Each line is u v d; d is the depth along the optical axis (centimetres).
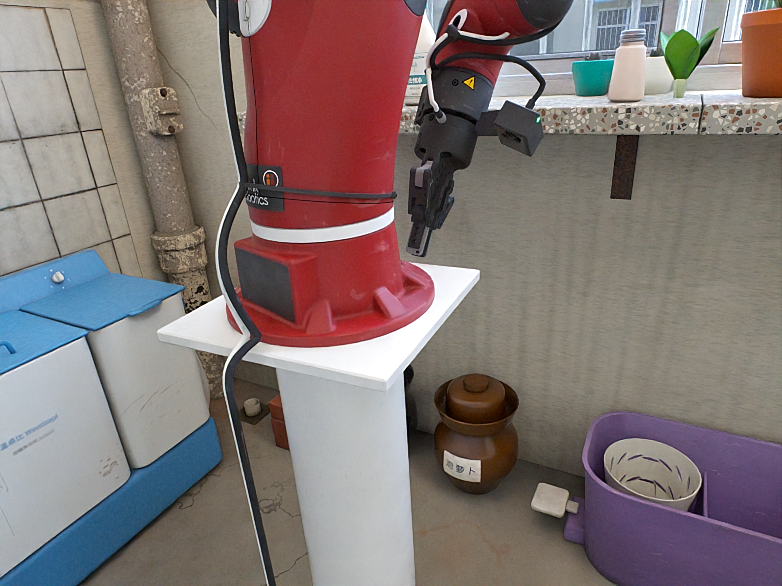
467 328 136.8
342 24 38.7
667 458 113.3
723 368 110.4
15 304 121.1
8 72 122.3
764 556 89.1
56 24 129.9
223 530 127.8
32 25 125.3
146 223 160.4
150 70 139.8
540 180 113.3
